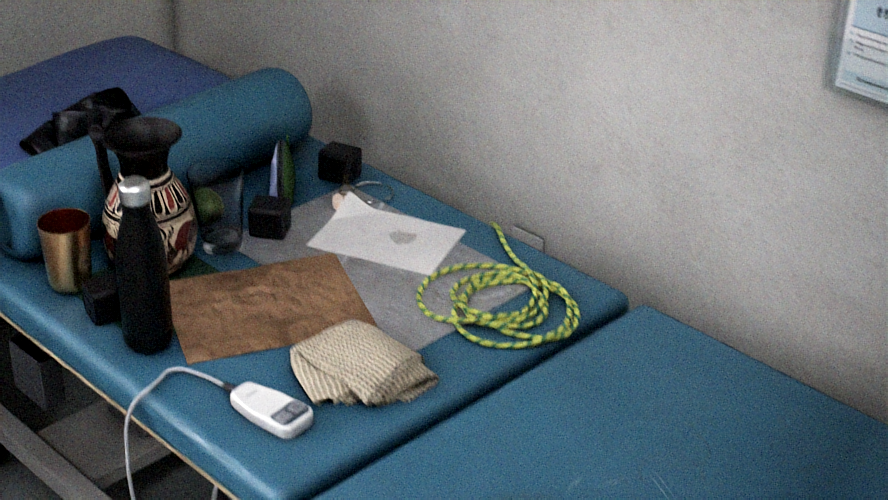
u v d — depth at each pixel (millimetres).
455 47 2652
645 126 2378
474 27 2600
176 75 2741
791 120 2165
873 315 2166
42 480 2652
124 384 2105
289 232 2439
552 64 2487
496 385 2102
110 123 2270
